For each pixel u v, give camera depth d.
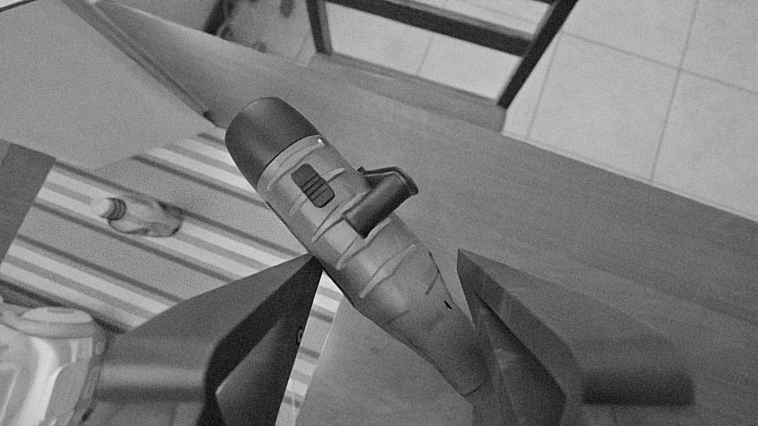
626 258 0.406
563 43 1.268
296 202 0.129
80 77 0.292
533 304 0.088
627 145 1.205
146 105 0.353
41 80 0.282
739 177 1.183
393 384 0.388
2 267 0.414
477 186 0.422
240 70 0.450
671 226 0.411
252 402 0.099
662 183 1.183
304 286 0.124
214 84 0.447
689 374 0.066
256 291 0.098
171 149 0.433
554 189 0.420
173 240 0.416
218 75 0.449
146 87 0.330
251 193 0.423
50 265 0.413
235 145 0.138
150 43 0.457
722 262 0.404
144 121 0.376
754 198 1.171
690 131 1.210
